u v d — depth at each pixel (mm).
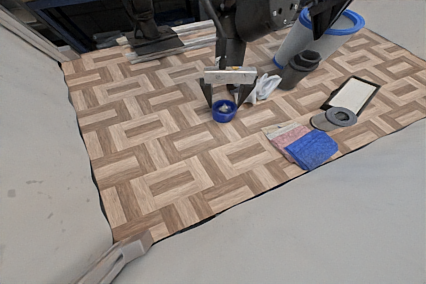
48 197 196
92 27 1234
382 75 422
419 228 101
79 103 358
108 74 402
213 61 434
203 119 345
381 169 195
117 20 1254
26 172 189
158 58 435
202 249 178
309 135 291
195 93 379
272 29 148
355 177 202
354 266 92
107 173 287
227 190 277
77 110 349
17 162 185
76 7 1077
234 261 135
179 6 1331
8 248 141
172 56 440
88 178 275
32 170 196
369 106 372
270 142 321
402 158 204
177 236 238
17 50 299
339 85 402
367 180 183
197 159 303
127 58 397
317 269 99
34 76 300
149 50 397
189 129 333
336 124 287
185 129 333
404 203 125
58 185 219
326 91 391
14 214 156
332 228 130
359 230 117
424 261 81
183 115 349
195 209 262
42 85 310
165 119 343
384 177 175
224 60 164
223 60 164
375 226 116
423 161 177
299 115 356
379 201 139
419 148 216
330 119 290
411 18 436
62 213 199
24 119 230
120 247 210
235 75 179
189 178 286
